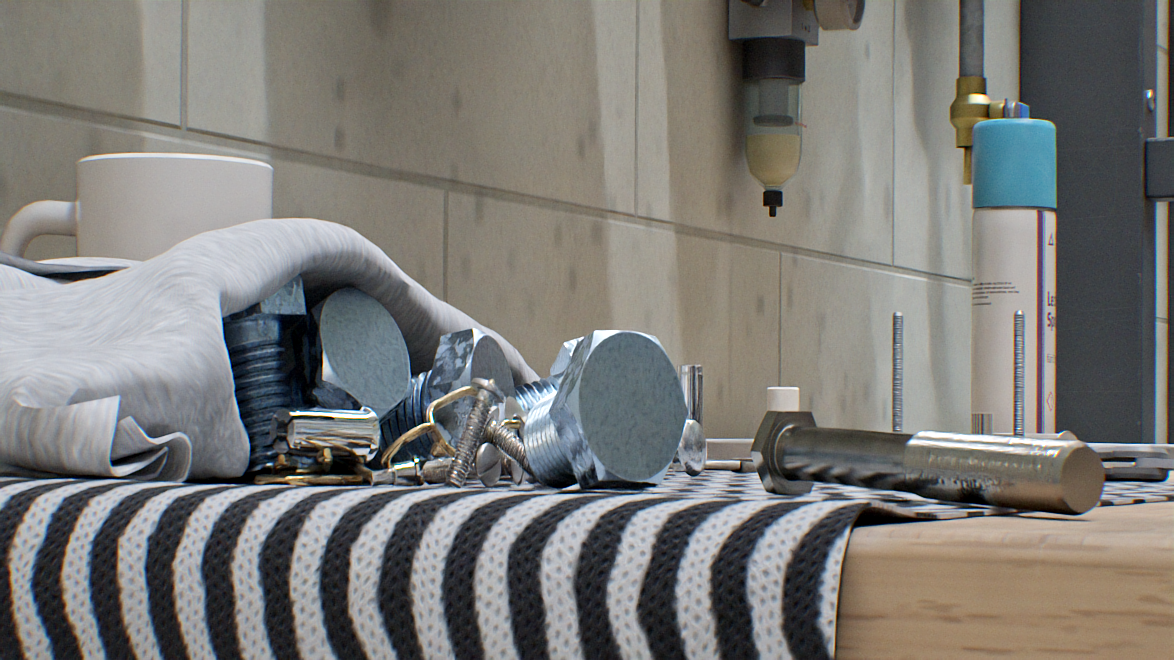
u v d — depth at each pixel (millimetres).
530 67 1483
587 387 587
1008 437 511
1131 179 2336
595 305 1561
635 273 1614
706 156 1718
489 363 673
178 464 563
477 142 1425
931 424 2151
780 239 1839
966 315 2240
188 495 498
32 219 1013
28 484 519
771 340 1823
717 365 1734
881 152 2038
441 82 1388
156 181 972
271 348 634
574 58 1536
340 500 481
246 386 632
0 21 1051
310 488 492
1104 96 2350
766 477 602
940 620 424
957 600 422
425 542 466
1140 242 2331
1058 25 2371
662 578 441
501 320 1450
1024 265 1860
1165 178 2331
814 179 1902
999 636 419
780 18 1728
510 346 729
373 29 1322
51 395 533
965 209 2238
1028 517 503
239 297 591
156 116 1150
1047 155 1869
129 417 542
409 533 468
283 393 638
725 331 1747
